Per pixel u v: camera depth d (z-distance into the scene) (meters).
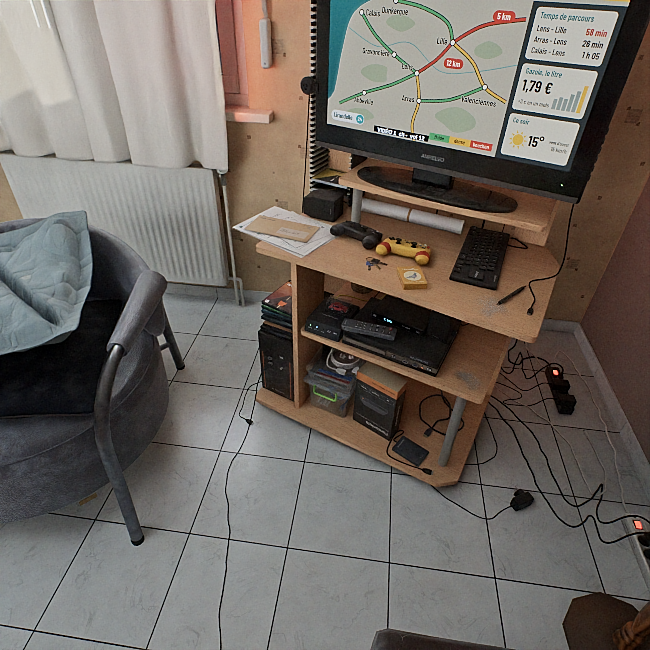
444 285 1.263
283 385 1.791
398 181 1.379
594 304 2.165
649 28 1.552
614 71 0.985
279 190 2.081
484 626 1.290
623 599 1.355
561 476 1.677
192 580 1.366
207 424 1.823
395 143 1.329
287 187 2.067
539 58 1.043
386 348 1.432
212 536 1.471
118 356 1.254
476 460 1.722
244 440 1.738
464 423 1.764
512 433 1.826
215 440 1.764
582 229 2.007
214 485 1.613
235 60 1.806
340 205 1.553
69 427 1.267
